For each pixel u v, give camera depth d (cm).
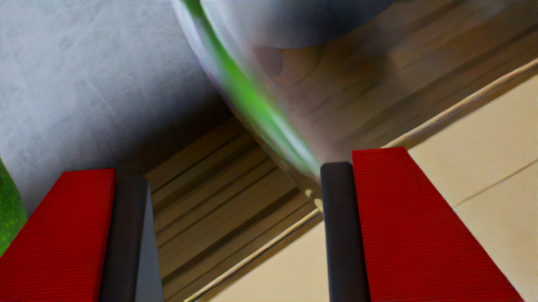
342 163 9.6
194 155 41.3
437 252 8.3
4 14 34.5
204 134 41.7
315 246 39.8
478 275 8.1
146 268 9.1
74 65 36.9
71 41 36.3
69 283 8.3
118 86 38.3
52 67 36.5
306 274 40.4
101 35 36.8
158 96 39.5
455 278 8.1
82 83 37.5
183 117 40.7
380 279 8.1
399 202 8.9
